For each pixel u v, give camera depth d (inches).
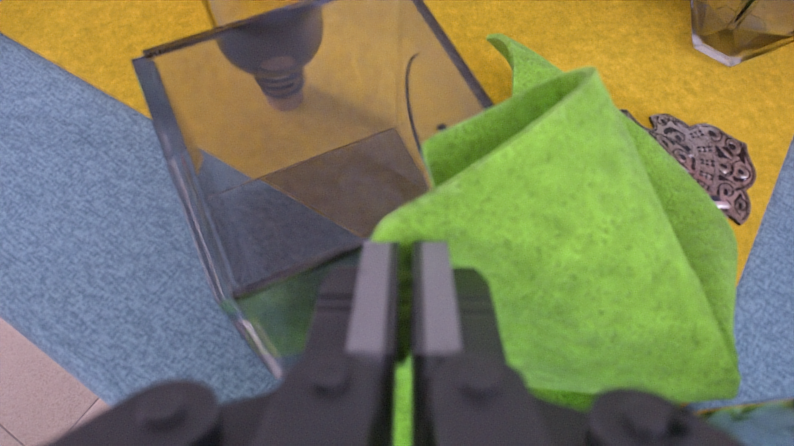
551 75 8.59
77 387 40.30
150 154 9.15
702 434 2.55
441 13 10.55
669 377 5.38
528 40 10.30
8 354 41.23
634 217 4.79
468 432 2.54
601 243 4.70
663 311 5.03
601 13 10.65
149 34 10.14
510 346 5.78
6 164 9.01
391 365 3.15
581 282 4.86
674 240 5.11
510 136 5.21
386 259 4.04
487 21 10.49
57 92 9.66
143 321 7.92
